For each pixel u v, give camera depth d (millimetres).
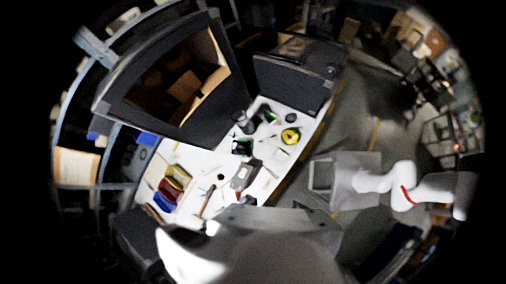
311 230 81
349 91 1559
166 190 613
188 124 388
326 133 1419
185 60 410
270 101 721
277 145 640
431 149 1024
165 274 314
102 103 108
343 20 2255
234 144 621
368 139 1321
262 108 713
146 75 305
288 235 58
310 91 483
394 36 1208
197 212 572
